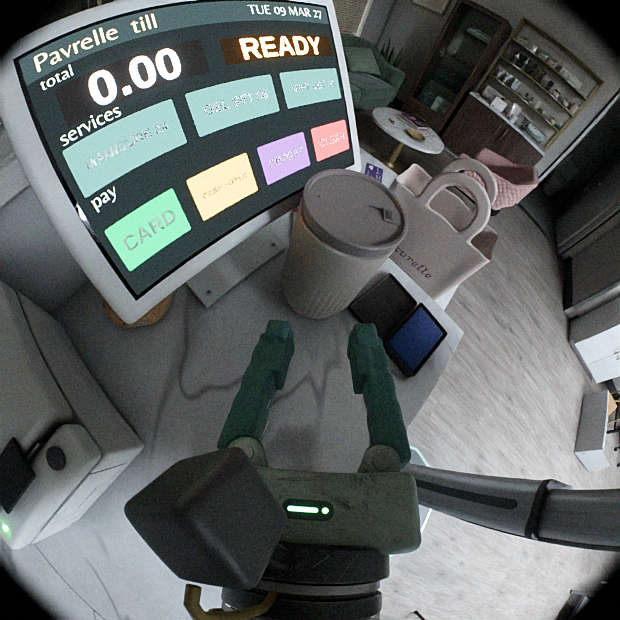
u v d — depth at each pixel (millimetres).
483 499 375
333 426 272
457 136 2269
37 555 108
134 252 132
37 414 105
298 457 251
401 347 313
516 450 1265
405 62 2222
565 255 2370
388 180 693
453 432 1232
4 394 99
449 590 831
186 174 138
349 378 298
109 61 70
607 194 1698
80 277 250
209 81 116
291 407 271
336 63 170
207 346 275
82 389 176
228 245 184
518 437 1305
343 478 91
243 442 114
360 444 270
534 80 1308
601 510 149
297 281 237
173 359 261
